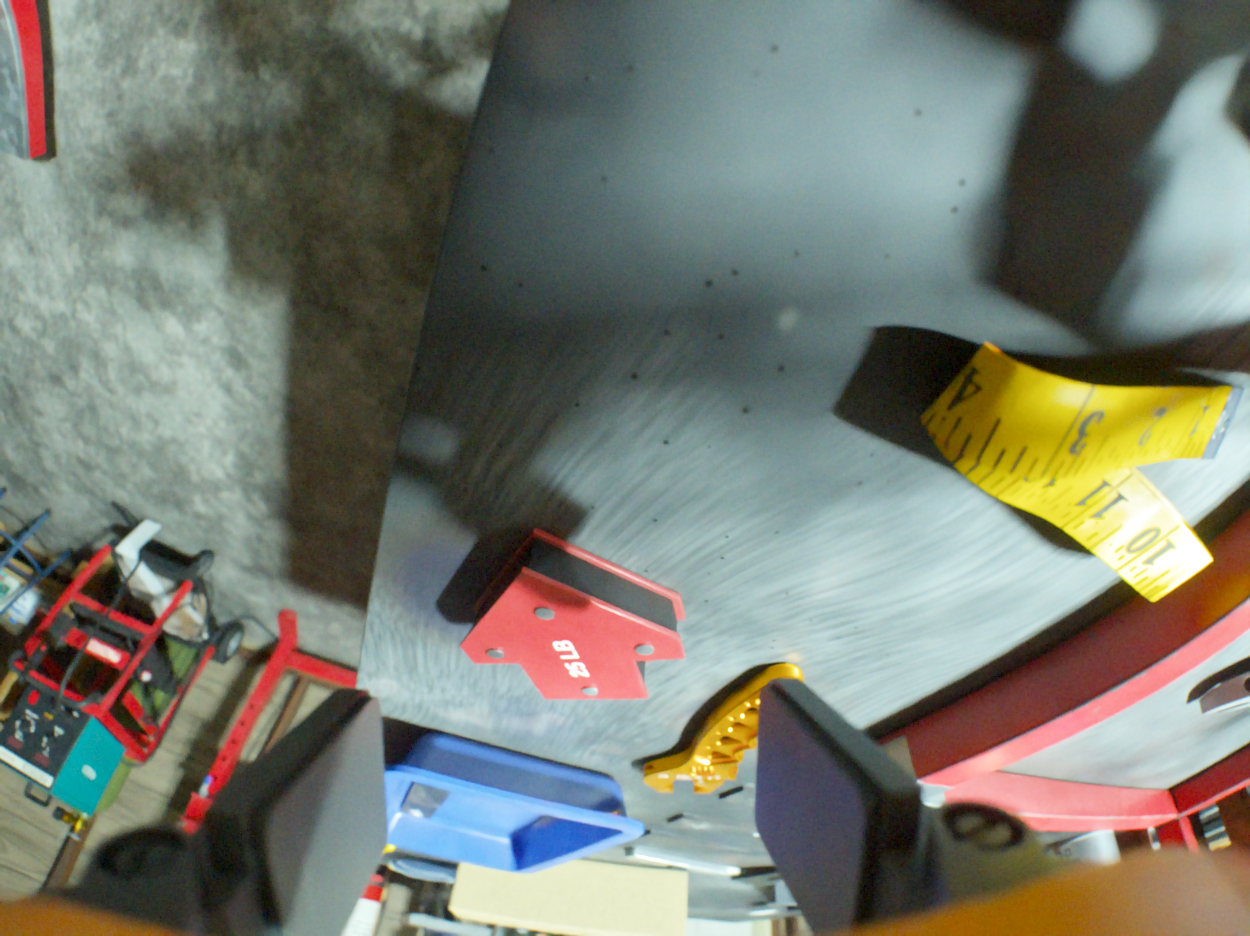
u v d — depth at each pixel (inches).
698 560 5.80
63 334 46.14
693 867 16.96
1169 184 2.76
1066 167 2.87
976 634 6.42
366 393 48.65
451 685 8.64
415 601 6.92
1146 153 2.68
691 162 3.18
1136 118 2.55
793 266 3.57
